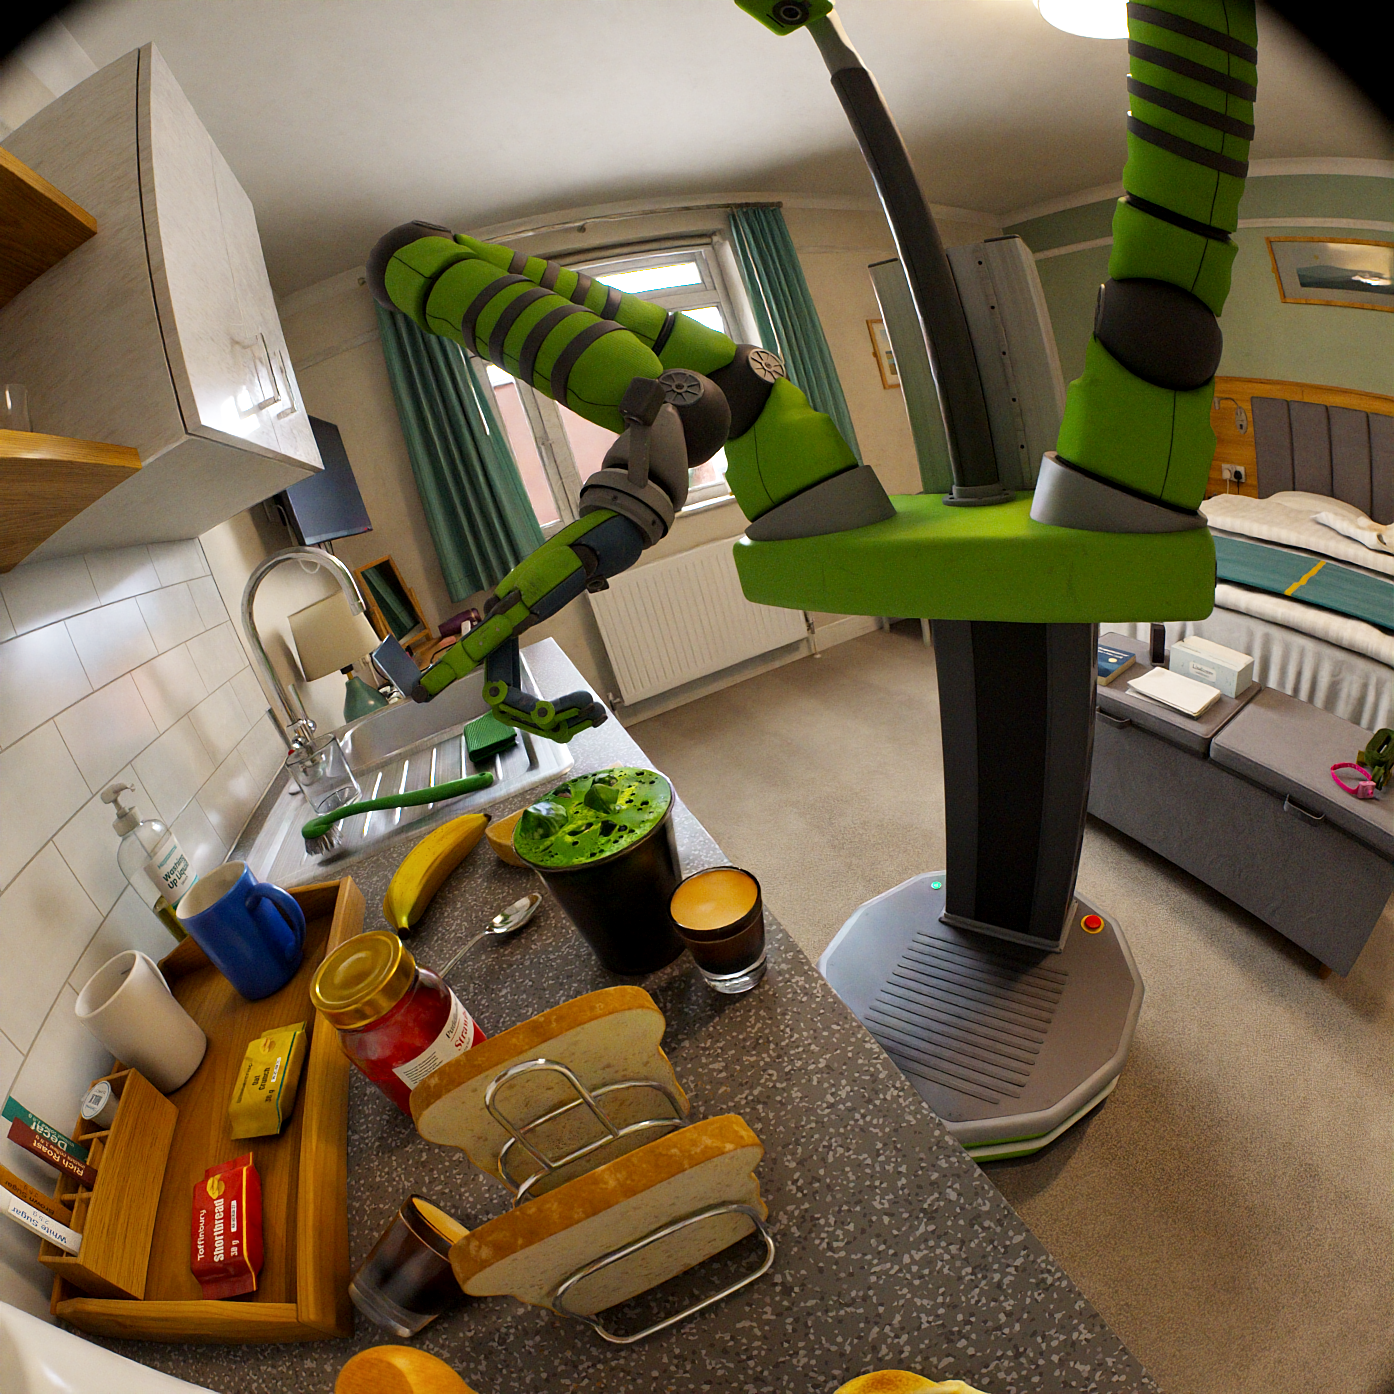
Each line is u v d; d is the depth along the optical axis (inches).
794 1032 11.53
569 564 13.60
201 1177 9.87
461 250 14.99
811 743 92.96
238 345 20.73
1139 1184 26.38
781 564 24.45
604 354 14.14
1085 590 16.21
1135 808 49.37
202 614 33.28
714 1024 12.29
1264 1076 26.93
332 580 74.21
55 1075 10.54
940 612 20.03
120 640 22.70
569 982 14.54
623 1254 5.98
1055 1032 31.27
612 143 54.18
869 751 86.21
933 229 16.86
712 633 112.42
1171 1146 27.35
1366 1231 10.88
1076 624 26.00
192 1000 16.66
